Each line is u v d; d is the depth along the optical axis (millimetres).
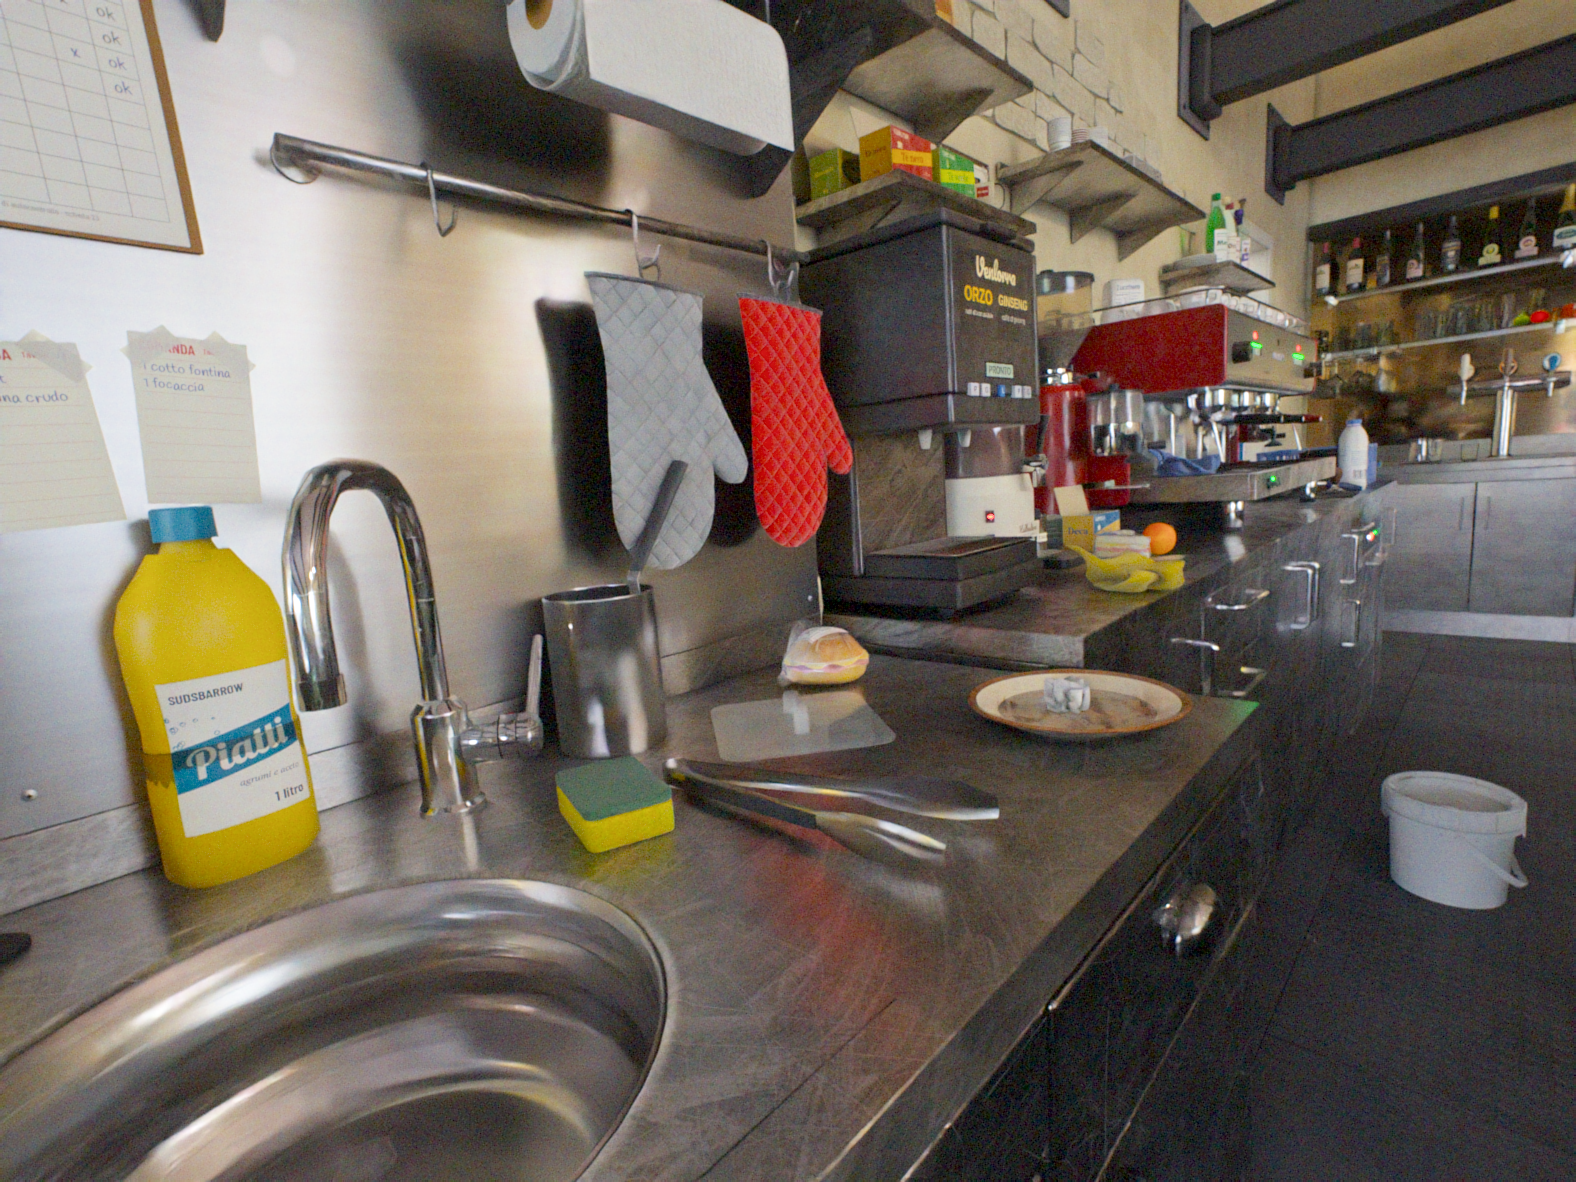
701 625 953
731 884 490
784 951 417
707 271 929
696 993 388
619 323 770
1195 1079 643
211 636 524
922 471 1266
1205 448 2390
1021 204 2071
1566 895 1879
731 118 686
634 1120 311
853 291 1078
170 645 509
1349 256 4609
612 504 850
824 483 1006
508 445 759
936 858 471
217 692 528
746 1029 360
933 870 489
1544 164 4130
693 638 945
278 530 622
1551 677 3428
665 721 775
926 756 680
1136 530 1838
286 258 616
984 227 1028
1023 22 2082
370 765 682
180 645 512
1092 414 1791
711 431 860
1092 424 1794
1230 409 2113
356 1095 495
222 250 586
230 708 535
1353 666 2673
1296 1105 1341
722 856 528
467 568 736
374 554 675
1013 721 687
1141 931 521
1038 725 717
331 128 634
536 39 617
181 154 561
